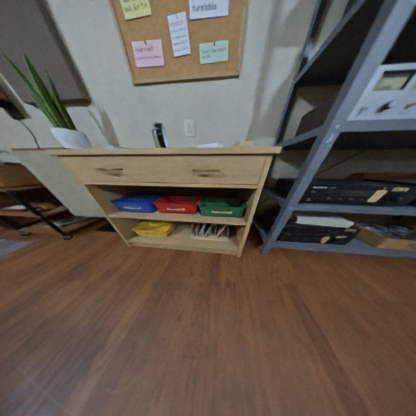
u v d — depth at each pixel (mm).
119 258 709
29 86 508
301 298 499
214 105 634
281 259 707
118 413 266
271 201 971
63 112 594
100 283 558
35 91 521
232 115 652
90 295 507
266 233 783
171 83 600
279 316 439
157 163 400
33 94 534
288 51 497
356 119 327
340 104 294
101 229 1012
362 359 342
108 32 521
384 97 296
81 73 616
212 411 269
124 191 712
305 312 451
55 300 487
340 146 667
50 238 899
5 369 322
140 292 520
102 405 275
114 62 577
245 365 331
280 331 399
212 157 366
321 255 741
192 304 476
